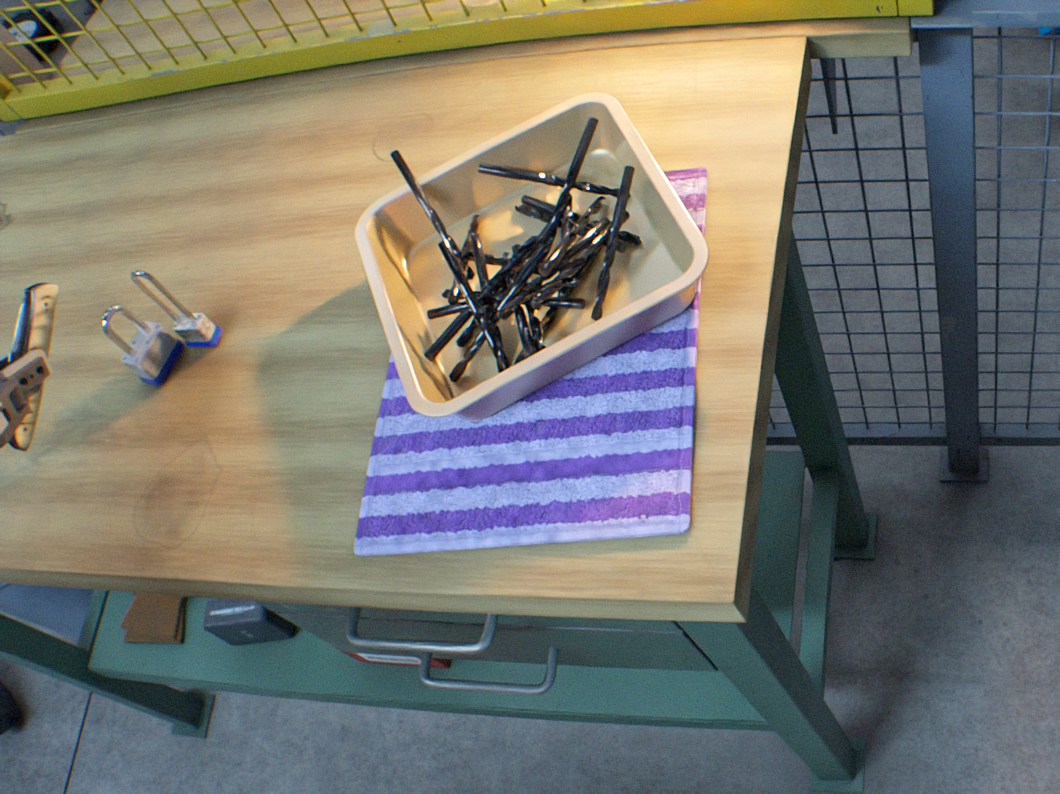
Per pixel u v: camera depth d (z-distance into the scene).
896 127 2.052
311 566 0.636
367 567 0.634
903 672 1.556
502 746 1.528
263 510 0.657
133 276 0.643
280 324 0.730
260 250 0.767
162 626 1.301
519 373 0.633
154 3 0.961
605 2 0.821
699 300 0.712
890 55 0.853
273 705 1.567
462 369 0.685
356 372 0.704
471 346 0.681
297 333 0.725
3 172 0.855
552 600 0.624
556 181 0.733
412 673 1.275
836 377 1.793
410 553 0.637
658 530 0.632
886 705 1.535
